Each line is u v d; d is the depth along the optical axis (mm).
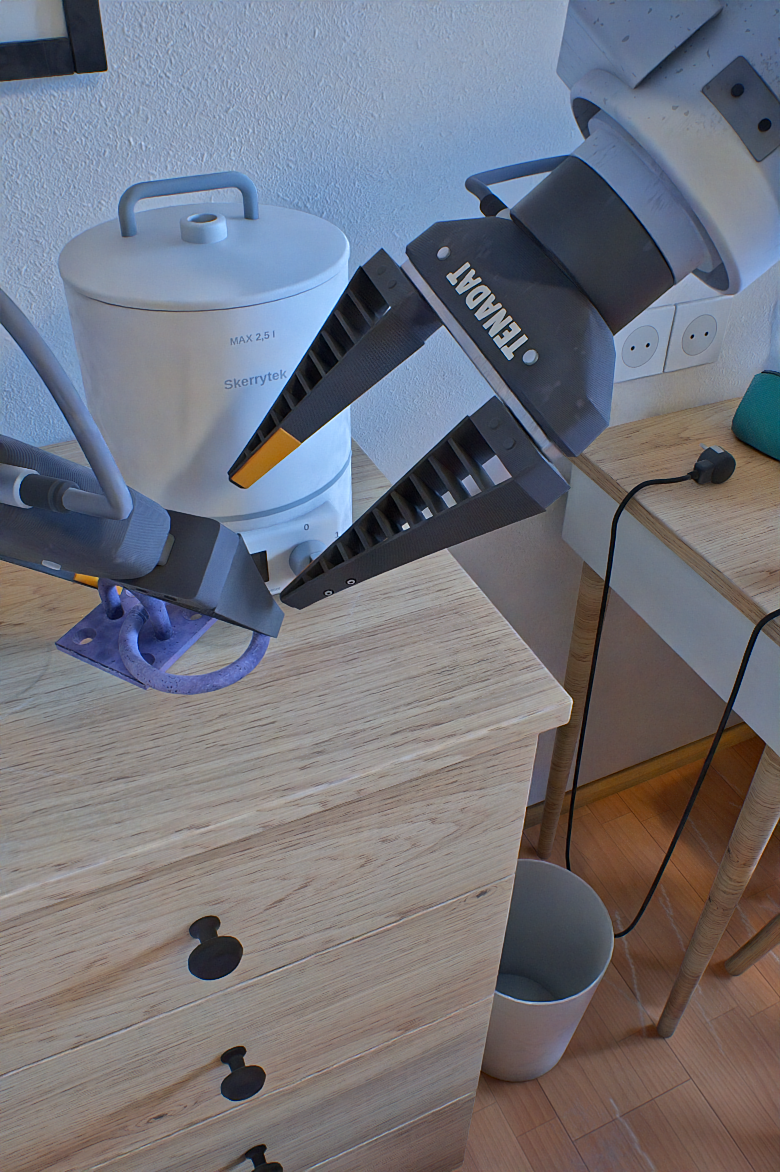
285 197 798
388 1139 942
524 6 784
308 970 669
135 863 501
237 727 565
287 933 628
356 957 687
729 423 1107
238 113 741
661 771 1661
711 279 371
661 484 1001
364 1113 873
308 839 575
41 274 750
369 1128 902
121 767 540
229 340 525
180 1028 644
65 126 694
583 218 325
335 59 747
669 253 329
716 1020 1318
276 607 391
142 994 599
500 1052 1187
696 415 1120
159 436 564
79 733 559
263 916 604
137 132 718
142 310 513
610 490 1019
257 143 761
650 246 326
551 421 323
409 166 828
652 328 1048
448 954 747
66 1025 585
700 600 941
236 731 563
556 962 1306
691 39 298
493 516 341
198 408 548
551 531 1189
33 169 702
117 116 705
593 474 1041
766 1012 1326
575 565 1248
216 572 294
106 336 535
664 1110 1221
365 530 365
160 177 745
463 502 332
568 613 1302
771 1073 1258
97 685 591
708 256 335
